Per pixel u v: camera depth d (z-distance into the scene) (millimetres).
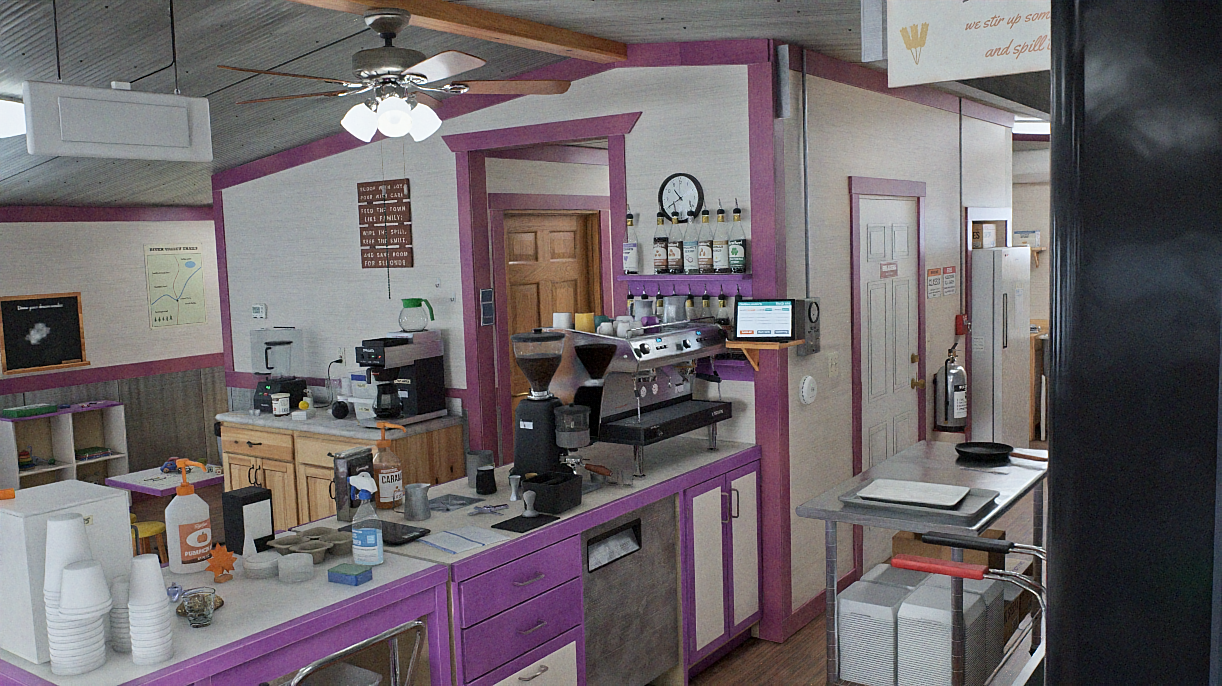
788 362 4667
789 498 4678
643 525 3929
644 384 4317
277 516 5796
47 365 7174
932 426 6348
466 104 5445
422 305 5816
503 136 5311
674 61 4683
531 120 5224
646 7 3772
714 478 4291
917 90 5900
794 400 4730
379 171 5910
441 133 5596
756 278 4553
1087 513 286
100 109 2895
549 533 3399
